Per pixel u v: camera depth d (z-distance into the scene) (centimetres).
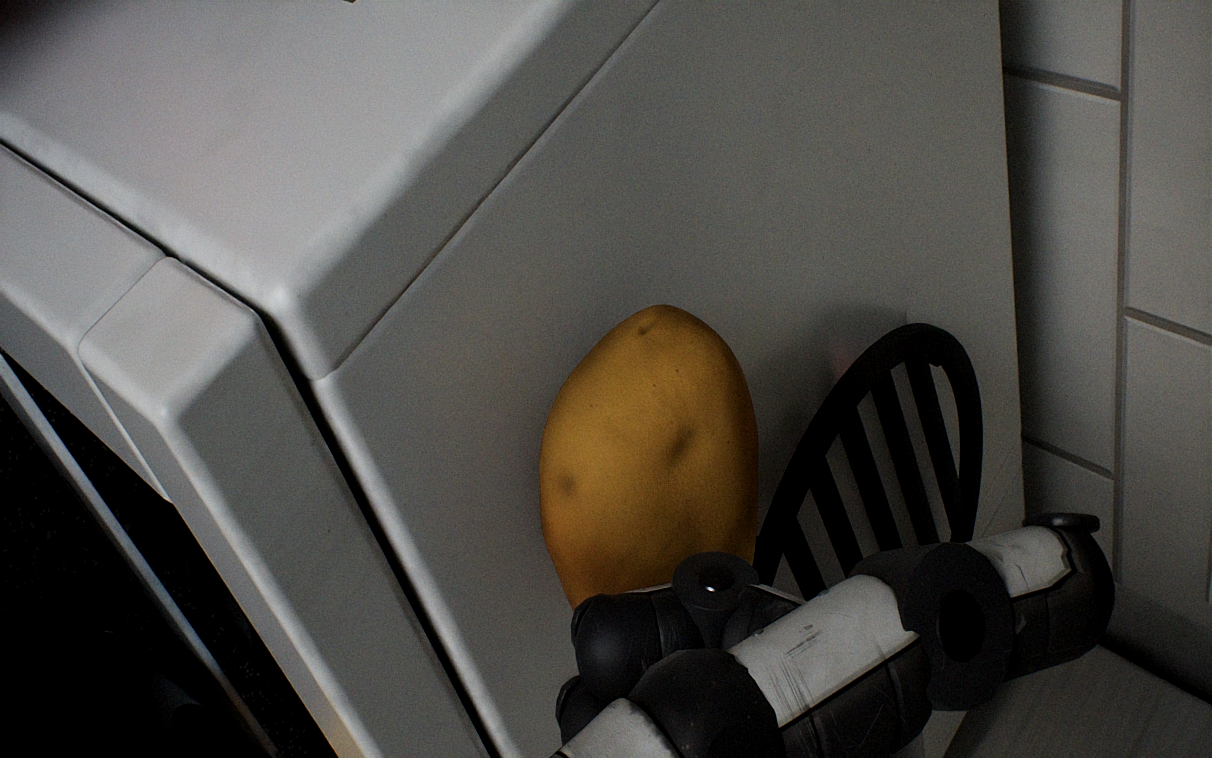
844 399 41.5
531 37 28.9
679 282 35.7
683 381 29.5
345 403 27.4
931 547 21.2
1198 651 68.8
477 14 29.8
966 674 20.9
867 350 43.0
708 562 27.3
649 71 32.3
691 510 29.8
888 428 45.1
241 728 61.3
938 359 47.3
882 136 42.5
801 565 42.1
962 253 49.7
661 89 32.9
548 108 29.8
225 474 25.6
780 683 19.8
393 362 28.1
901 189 44.5
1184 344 56.3
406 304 28.0
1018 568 21.8
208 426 25.0
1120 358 59.6
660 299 35.2
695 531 30.0
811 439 41.0
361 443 28.1
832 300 42.7
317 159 28.1
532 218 30.4
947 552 21.1
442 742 33.1
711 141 35.1
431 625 32.1
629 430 29.1
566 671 36.3
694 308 36.6
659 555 29.9
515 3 29.5
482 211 29.1
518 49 28.7
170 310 26.2
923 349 45.0
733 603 26.1
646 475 29.2
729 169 36.1
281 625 28.3
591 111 31.0
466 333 29.7
